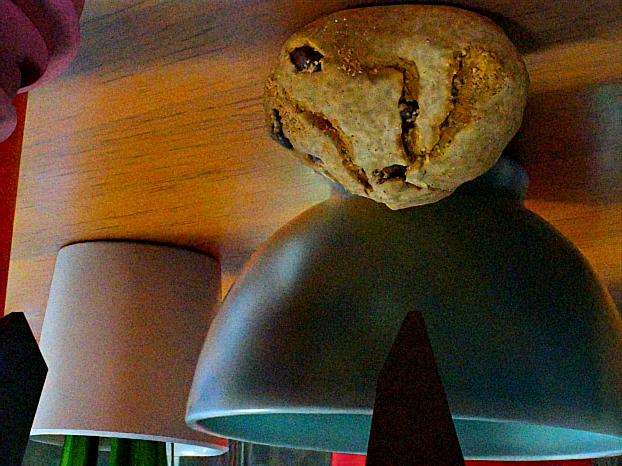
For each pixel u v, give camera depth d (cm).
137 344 49.2
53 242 51.6
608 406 33.7
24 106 32.4
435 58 27.0
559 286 34.2
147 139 38.4
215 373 35.0
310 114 27.9
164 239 50.0
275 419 41.6
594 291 35.3
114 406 48.5
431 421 14.3
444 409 14.5
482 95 27.0
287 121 28.4
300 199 43.5
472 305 32.9
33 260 54.9
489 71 26.9
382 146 27.4
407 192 28.3
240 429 40.5
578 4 27.7
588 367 33.5
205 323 50.8
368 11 27.8
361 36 27.3
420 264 33.5
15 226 49.5
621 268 50.0
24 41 18.5
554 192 41.0
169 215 46.5
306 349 33.1
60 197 45.1
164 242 50.4
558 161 38.0
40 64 19.1
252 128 36.9
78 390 48.8
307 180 41.4
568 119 34.5
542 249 34.8
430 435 14.1
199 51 31.6
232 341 34.9
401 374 15.3
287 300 34.1
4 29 18.0
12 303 64.6
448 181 27.9
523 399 32.3
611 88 32.2
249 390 33.7
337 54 27.2
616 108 33.5
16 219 48.4
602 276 51.4
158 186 43.1
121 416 48.4
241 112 35.7
